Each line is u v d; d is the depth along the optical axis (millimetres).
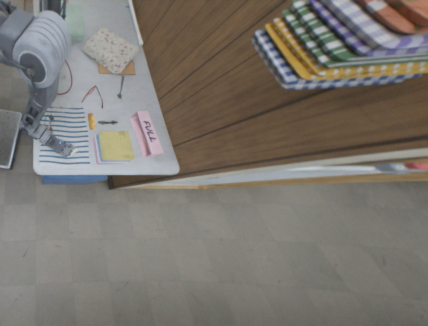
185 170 722
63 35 273
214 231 1362
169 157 749
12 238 1242
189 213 1397
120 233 1305
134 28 1047
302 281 1291
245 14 557
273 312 1213
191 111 699
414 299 1314
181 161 740
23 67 287
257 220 1416
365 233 1440
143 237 1307
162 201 1417
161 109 853
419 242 1445
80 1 1108
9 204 1326
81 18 970
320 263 1341
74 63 918
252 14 542
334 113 410
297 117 451
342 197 1531
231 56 580
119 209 1369
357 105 390
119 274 1209
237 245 1338
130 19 1074
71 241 1261
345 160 428
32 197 1357
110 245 1270
